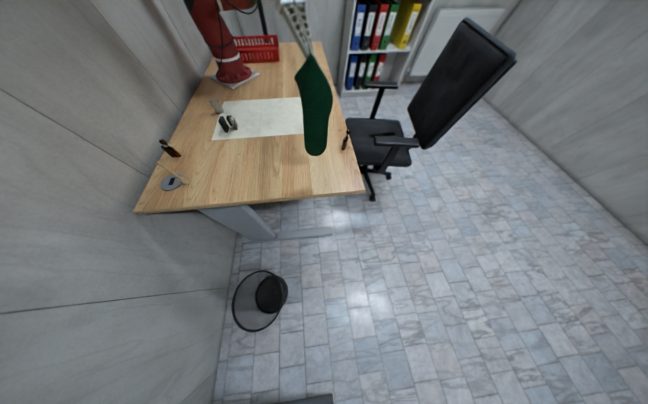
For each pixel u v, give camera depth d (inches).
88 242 15.48
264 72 36.41
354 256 43.70
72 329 14.00
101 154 17.08
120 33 20.05
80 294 14.65
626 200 48.30
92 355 15.06
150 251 21.27
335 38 70.80
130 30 21.31
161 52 25.90
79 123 15.63
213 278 33.74
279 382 31.65
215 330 32.87
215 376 31.64
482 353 34.09
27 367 11.72
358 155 38.07
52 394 12.68
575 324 36.73
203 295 30.35
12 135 11.96
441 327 36.21
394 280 40.87
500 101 76.56
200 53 36.41
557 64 58.81
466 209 51.23
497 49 21.16
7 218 11.47
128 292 18.38
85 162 15.79
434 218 49.56
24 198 12.22
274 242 45.37
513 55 19.64
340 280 40.74
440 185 55.82
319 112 13.41
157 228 22.52
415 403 30.45
